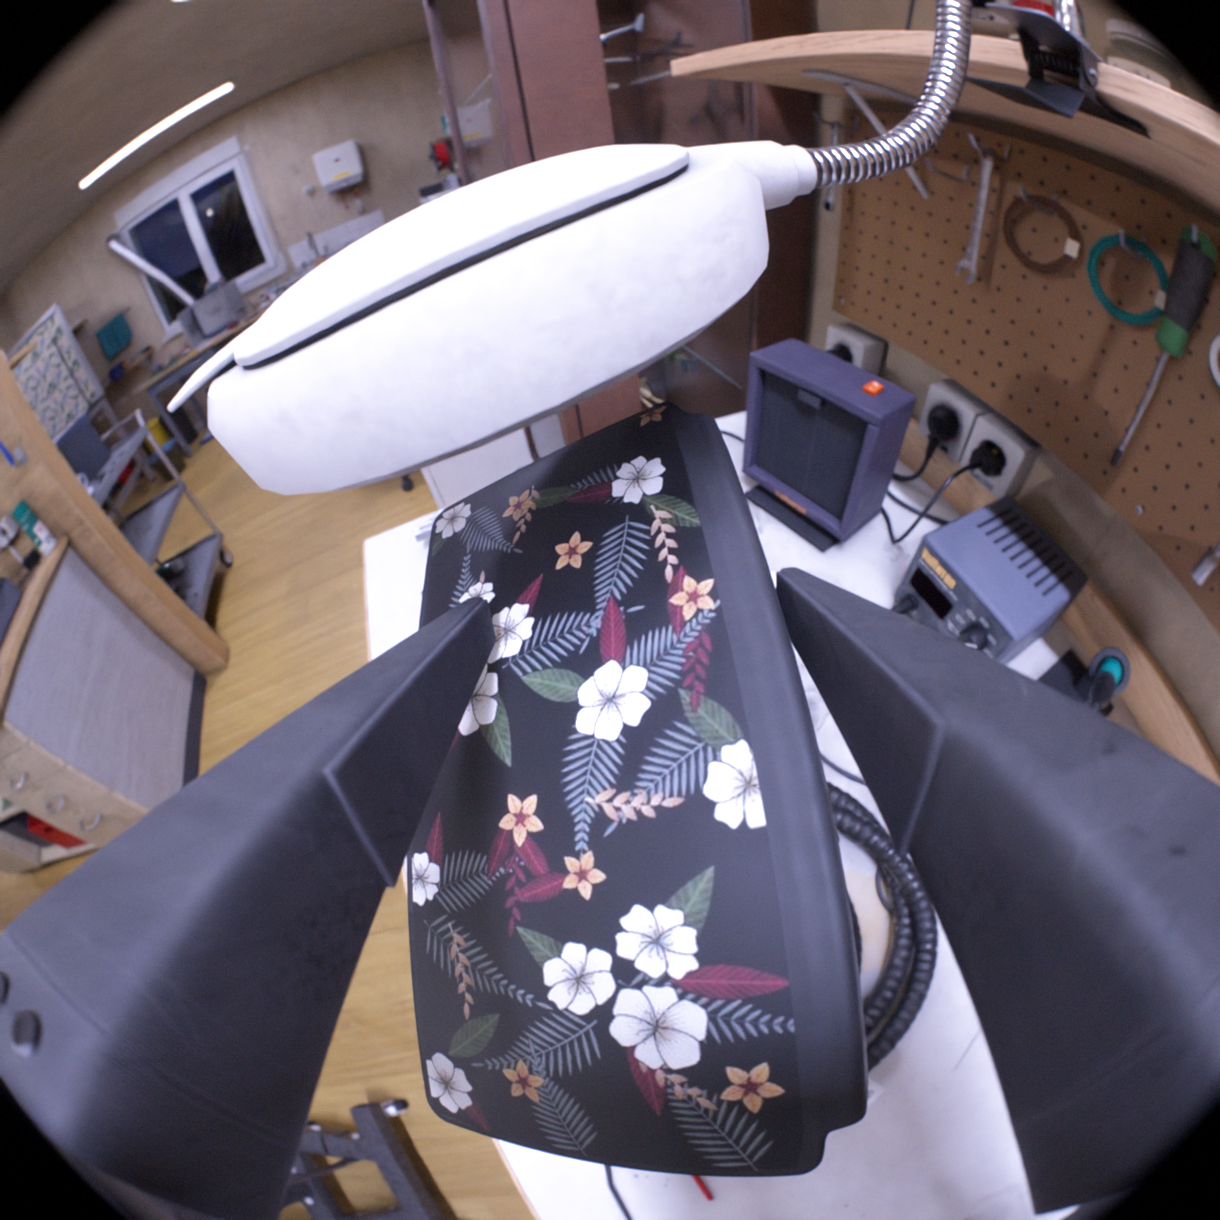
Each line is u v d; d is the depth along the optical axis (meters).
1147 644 0.299
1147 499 0.248
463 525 0.140
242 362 0.063
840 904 0.060
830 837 0.066
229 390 0.059
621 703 0.092
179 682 1.350
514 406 0.057
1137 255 0.152
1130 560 0.303
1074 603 0.370
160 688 1.230
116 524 2.588
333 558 1.857
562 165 0.066
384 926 0.999
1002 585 0.326
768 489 0.518
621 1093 0.057
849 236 0.450
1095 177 0.147
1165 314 0.144
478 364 0.051
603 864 0.079
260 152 1.928
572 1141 0.054
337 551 1.881
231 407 0.056
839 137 0.388
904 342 0.464
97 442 1.195
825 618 0.074
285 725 0.053
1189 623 0.243
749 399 0.462
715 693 0.084
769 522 0.520
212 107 1.265
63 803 0.759
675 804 0.079
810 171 0.087
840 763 0.353
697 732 0.083
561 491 0.126
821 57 0.168
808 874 0.064
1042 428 0.339
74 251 1.483
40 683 0.682
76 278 1.659
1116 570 0.324
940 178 0.292
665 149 0.065
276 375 0.050
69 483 0.833
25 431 0.622
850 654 0.064
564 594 0.110
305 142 2.052
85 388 2.044
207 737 1.376
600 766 0.088
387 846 0.053
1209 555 0.171
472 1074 0.068
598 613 0.103
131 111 0.648
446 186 1.897
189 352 2.401
